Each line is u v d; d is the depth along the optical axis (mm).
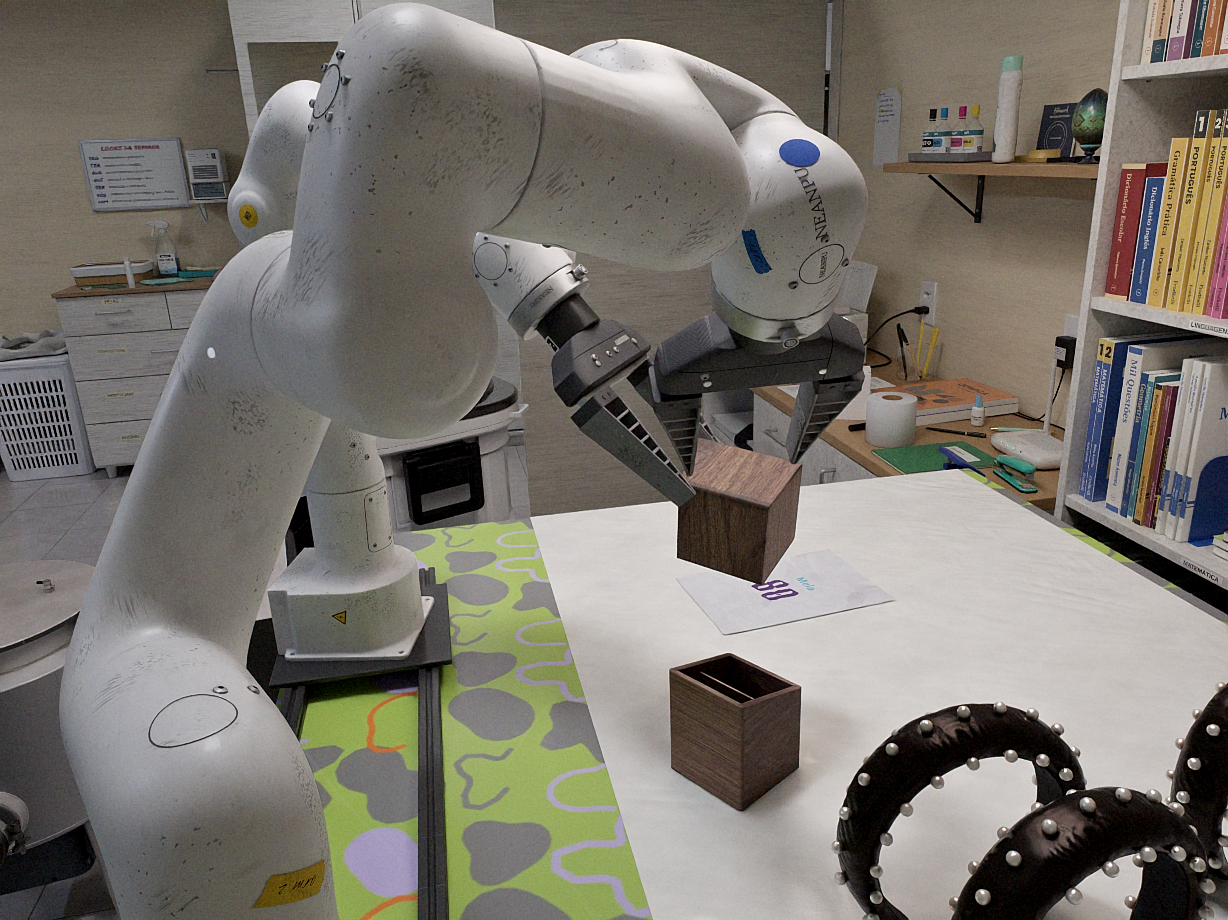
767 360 579
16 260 4298
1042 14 1964
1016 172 1797
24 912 1790
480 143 331
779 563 1153
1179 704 844
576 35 2749
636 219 391
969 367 2363
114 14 4084
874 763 571
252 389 413
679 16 2802
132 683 379
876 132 2702
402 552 991
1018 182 2098
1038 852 474
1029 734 564
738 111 485
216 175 4228
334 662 921
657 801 744
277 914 349
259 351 373
